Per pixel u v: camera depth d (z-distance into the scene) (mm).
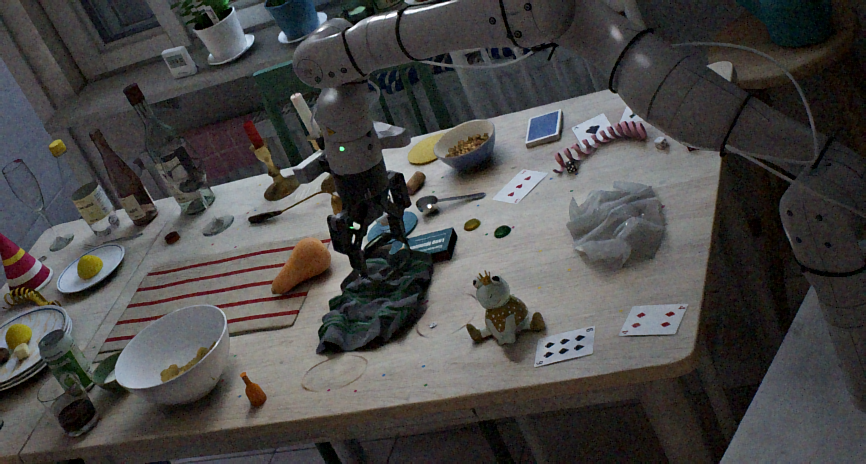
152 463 3108
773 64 2563
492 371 2017
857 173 1456
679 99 1541
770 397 1689
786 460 1587
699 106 1531
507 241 2289
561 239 2217
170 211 3010
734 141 1539
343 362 2220
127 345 2405
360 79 1901
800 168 1532
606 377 1890
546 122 2537
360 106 1896
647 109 1571
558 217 2275
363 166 1926
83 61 3688
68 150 3783
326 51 1826
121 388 2452
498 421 3100
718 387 2519
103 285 2861
